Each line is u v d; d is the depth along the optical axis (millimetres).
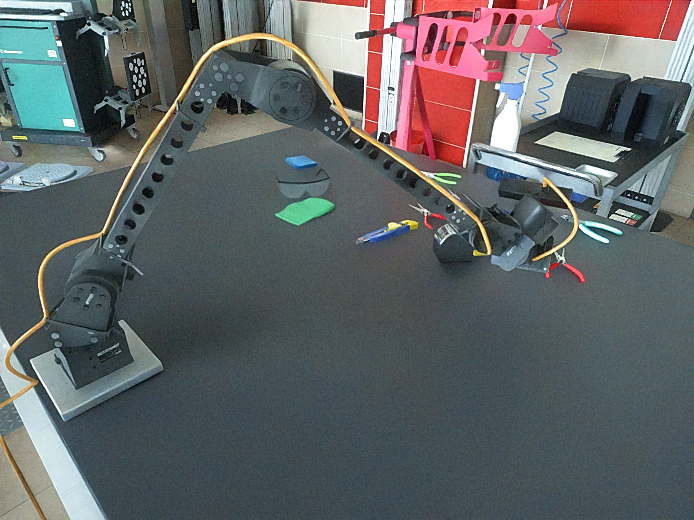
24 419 701
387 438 685
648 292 1009
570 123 2028
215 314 912
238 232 1186
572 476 641
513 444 681
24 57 3564
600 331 897
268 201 1341
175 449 661
